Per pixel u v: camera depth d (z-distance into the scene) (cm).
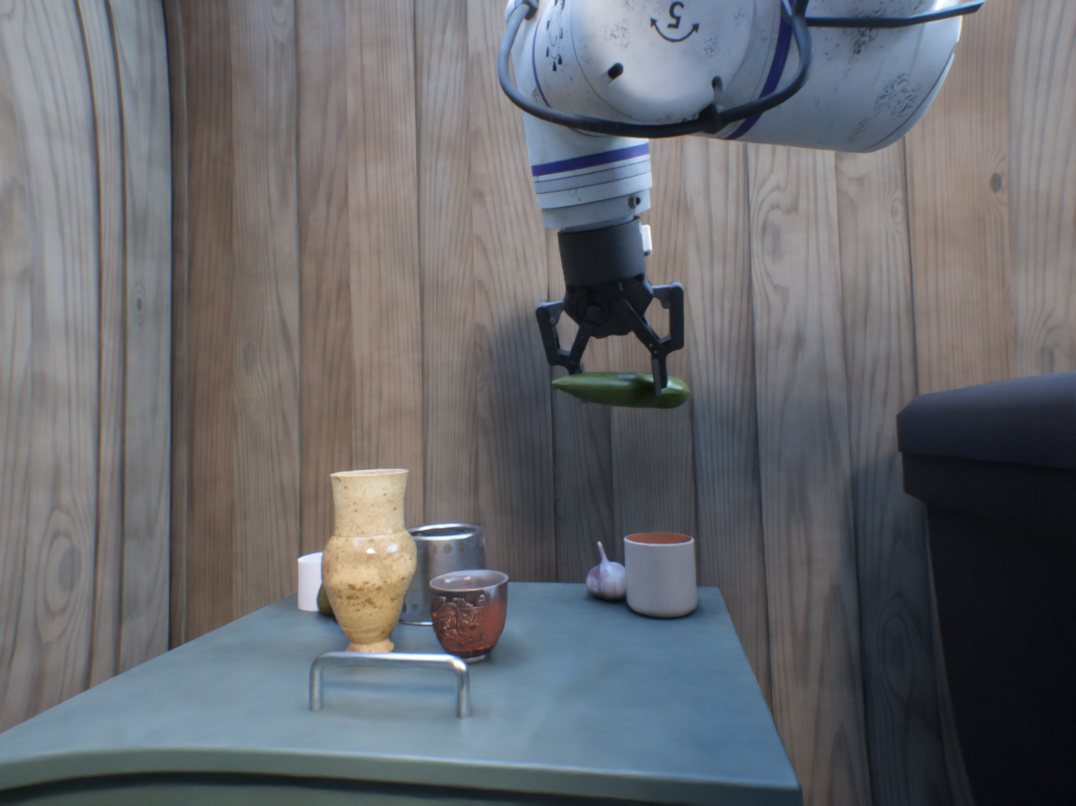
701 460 82.8
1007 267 76.8
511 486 86.7
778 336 81.2
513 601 73.4
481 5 90.6
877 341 79.6
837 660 78.3
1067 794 47.0
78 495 80.8
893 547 78.3
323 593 69.0
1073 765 45.6
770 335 81.4
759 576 80.9
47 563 77.1
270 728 43.6
